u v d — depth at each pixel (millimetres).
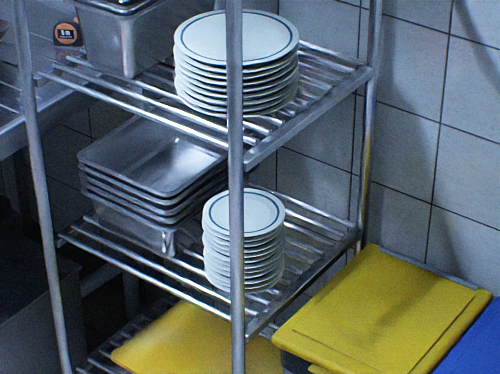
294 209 2575
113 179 2248
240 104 1809
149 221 2236
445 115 2186
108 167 2368
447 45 2107
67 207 3137
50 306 2642
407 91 2216
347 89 2111
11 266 2683
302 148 2468
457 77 2125
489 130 2138
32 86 2137
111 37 2057
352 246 2516
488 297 2236
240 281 2017
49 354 2702
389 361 2072
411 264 2324
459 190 2252
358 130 2343
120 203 2256
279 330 2157
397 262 2331
